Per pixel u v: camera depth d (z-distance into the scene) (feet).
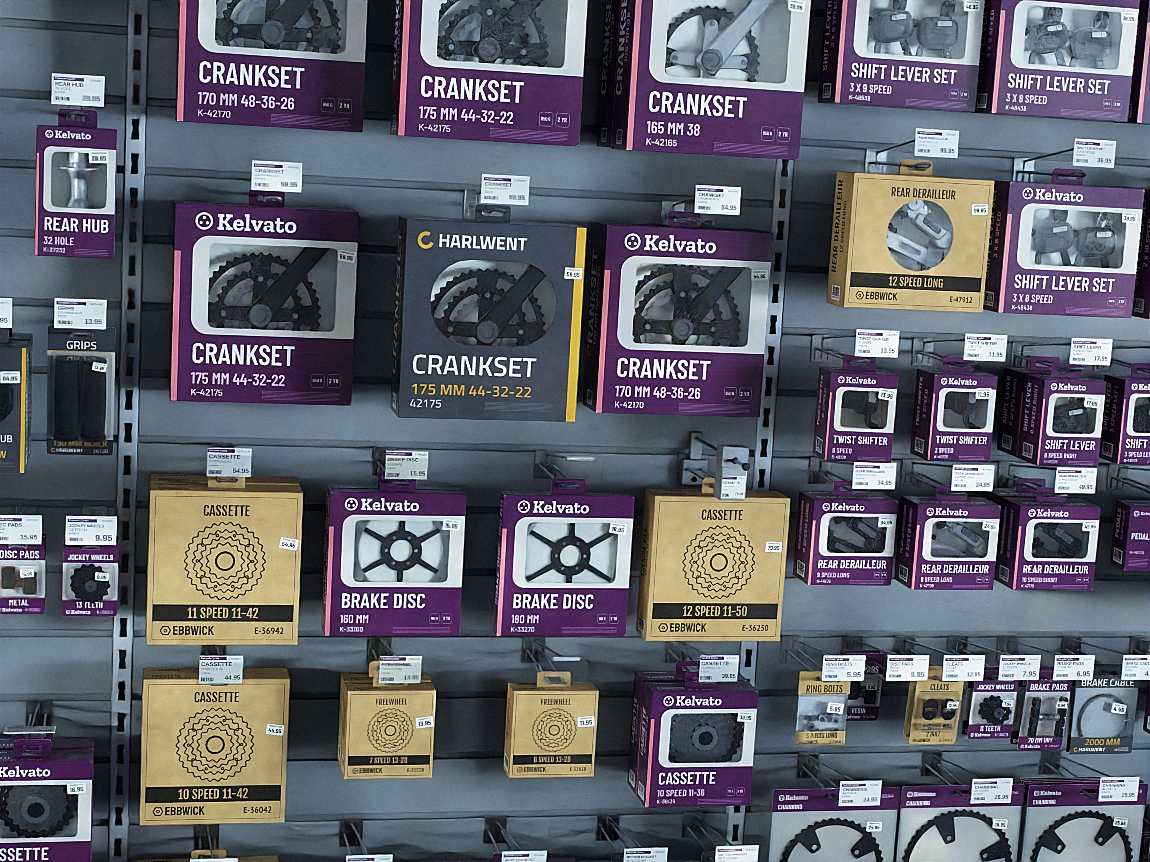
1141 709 10.987
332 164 9.507
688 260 9.610
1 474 9.397
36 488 9.444
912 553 9.834
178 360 9.154
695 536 9.621
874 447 9.643
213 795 9.514
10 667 9.554
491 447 9.952
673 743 9.857
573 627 9.547
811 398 10.251
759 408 9.816
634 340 9.732
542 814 10.335
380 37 9.460
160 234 9.380
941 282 9.588
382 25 9.453
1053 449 9.886
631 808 10.442
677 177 9.899
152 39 9.227
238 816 9.559
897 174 9.703
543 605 9.495
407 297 9.035
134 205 9.516
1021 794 10.401
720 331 9.798
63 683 9.624
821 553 9.790
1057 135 10.318
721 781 9.838
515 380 9.212
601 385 9.615
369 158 9.542
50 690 9.616
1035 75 9.532
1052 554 10.133
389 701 9.425
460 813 10.233
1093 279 9.800
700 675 9.527
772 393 10.198
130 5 9.181
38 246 8.612
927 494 10.485
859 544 10.001
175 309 9.113
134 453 9.520
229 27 8.990
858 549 9.959
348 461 9.760
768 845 10.612
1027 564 9.981
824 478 10.332
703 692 9.737
